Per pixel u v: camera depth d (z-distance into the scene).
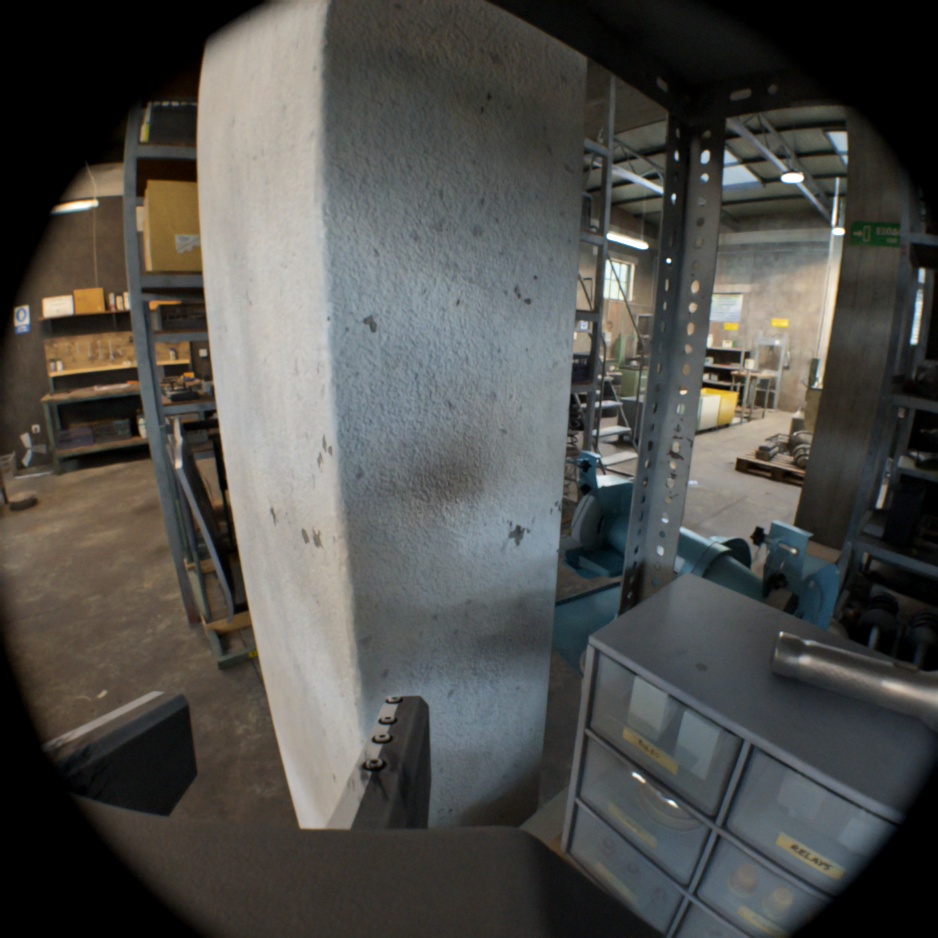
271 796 1.396
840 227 7.699
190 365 5.758
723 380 10.887
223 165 0.431
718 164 0.376
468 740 0.475
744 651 0.345
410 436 0.337
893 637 1.860
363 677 0.363
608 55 0.301
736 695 0.300
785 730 0.269
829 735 0.261
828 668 0.288
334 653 0.387
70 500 3.807
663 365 0.450
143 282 1.756
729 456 5.930
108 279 4.888
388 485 0.335
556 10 0.261
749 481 4.887
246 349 0.448
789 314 9.745
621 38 0.304
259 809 1.346
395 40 0.252
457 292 0.333
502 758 0.528
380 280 0.292
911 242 1.409
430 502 0.364
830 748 0.252
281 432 0.391
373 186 0.272
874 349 2.655
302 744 0.631
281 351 0.352
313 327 0.288
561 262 0.394
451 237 0.318
